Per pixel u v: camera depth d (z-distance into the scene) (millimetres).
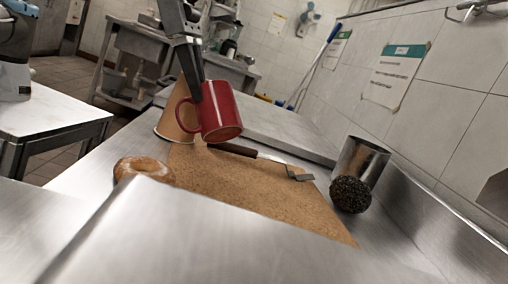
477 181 682
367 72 1380
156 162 549
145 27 3748
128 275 132
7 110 752
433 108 891
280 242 195
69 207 380
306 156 1024
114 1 5434
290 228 216
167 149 696
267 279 160
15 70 796
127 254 142
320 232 593
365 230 687
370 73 1348
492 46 780
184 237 166
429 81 951
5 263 289
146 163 540
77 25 5402
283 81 5811
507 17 719
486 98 737
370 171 836
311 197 737
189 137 761
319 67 2131
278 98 5879
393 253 636
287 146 1014
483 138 706
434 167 809
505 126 670
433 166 813
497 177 566
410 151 918
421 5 1155
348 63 1638
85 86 4179
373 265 213
